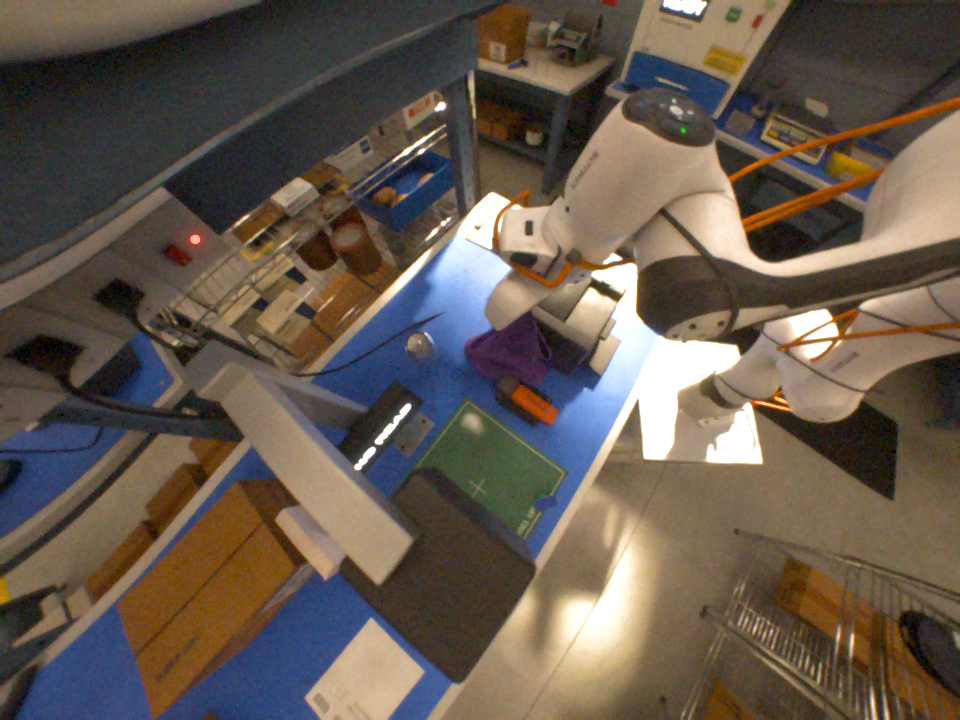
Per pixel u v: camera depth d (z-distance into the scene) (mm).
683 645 1046
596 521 1274
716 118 1119
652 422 727
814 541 1181
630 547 1224
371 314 730
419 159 1250
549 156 1827
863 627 838
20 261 217
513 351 605
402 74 416
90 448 556
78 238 229
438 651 124
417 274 778
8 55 74
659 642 1058
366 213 1150
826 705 610
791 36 1108
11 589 1118
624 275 770
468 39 467
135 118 102
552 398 635
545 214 290
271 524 413
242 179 327
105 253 227
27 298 202
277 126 324
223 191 316
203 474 1141
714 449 694
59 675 418
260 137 316
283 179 371
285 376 213
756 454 685
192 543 386
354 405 324
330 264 1053
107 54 90
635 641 1065
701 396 671
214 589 361
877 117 1122
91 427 577
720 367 633
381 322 718
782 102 1080
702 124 156
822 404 381
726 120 1156
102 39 81
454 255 804
